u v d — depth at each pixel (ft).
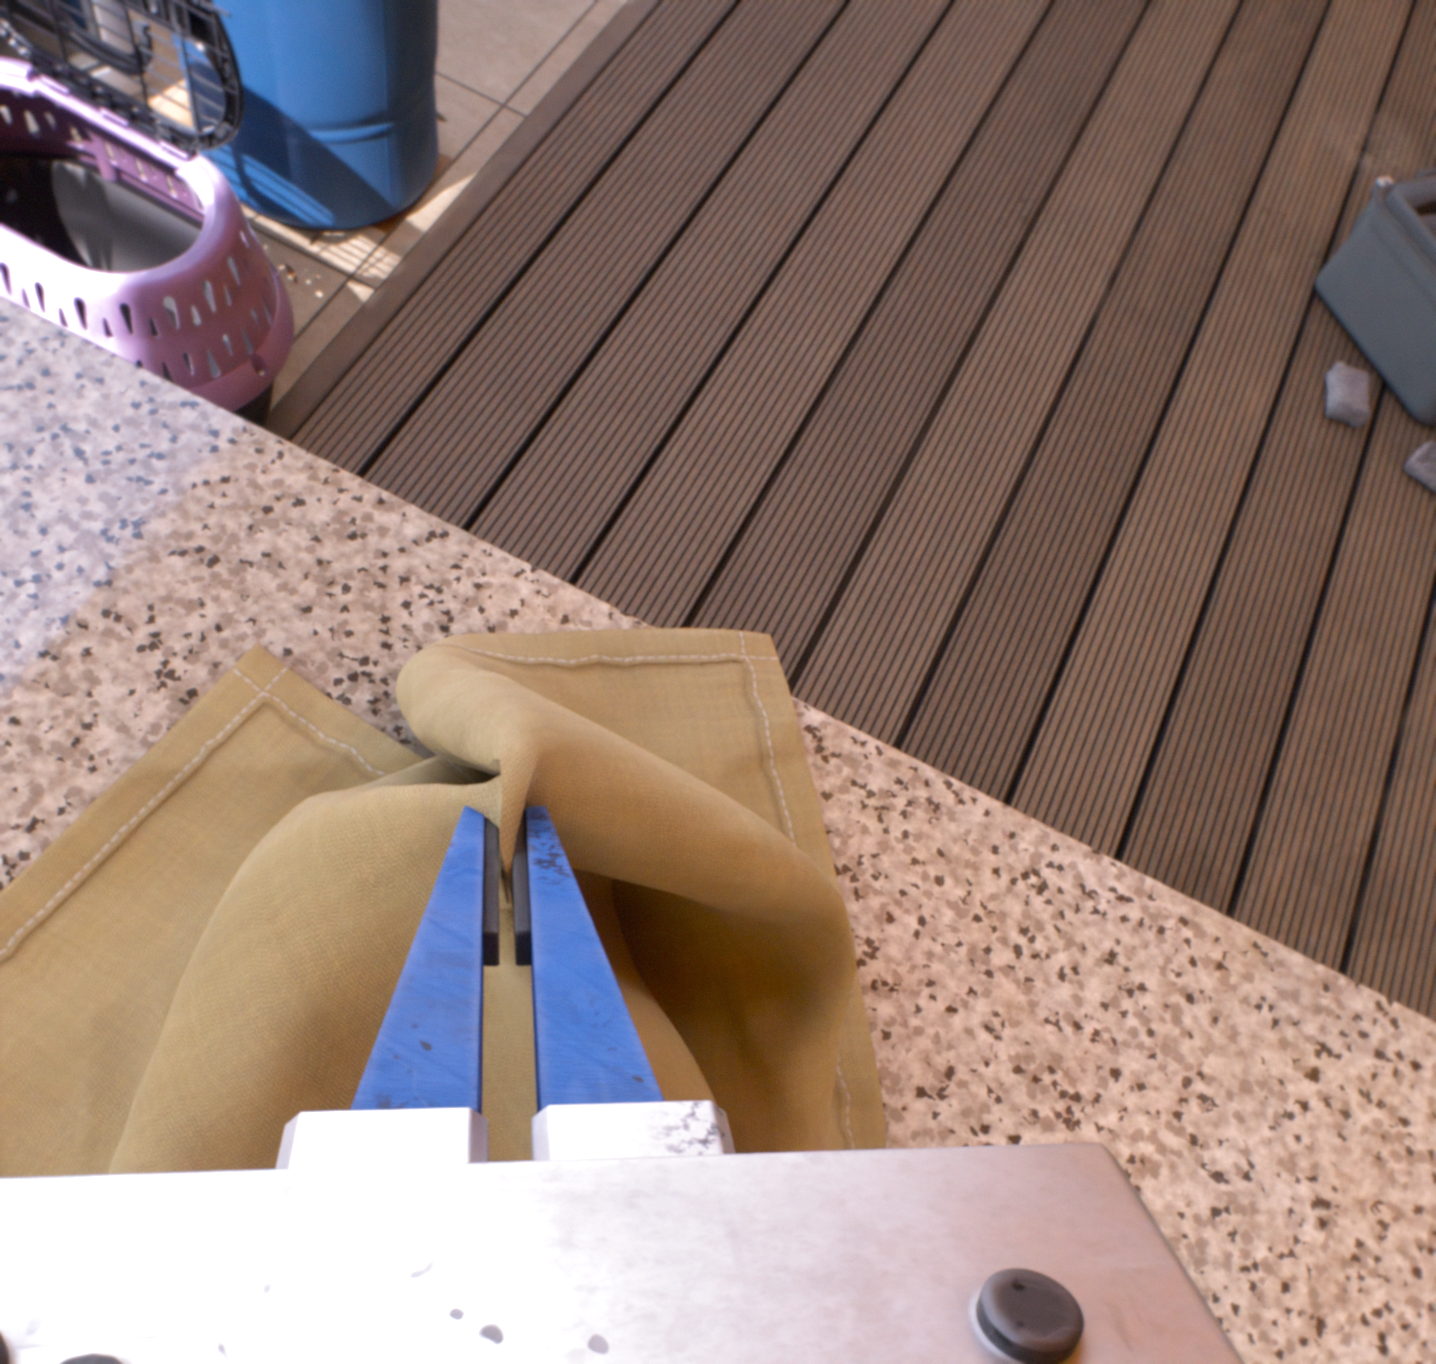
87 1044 0.748
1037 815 4.588
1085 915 0.905
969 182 5.930
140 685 0.857
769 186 5.696
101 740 0.837
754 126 5.851
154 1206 0.235
